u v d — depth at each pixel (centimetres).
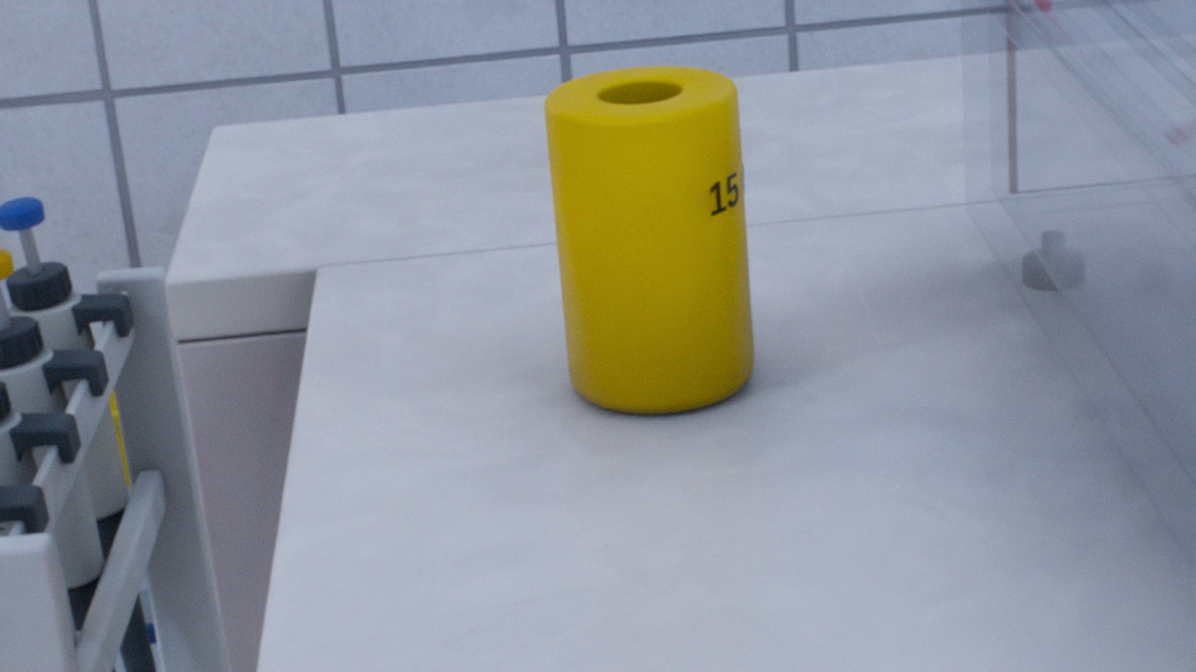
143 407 103.2
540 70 154.9
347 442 52.6
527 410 53.5
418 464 51.3
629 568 46.0
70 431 86.5
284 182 70.7
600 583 45.5
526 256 63.0
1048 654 41.7
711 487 49.1
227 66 153.3
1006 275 59.0
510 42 154.0
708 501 48.5
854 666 41.9
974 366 53.8
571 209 51.4
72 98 153.6
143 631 103.7
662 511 48.2
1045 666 41.4
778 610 44.0
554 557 46.7
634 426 52.2
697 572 45.6
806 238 62.6
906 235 62.2
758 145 70.4
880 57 156.1
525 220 65.8
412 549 47.5
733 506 48.2
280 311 64.1
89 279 158.1
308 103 154.7
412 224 66.2
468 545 47.5
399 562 47.0
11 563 77.4
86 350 93.0
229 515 66.3
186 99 154.0
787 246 62.2
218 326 64.1
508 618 44.5
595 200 50.8
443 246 64.3
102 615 91.8
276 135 75.4
